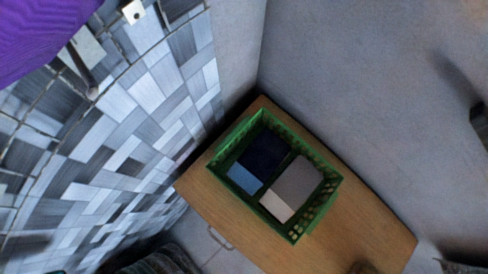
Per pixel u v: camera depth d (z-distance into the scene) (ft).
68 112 0.480
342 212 1.495
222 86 1.306
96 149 0.698
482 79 0.348
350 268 1.356
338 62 0.932
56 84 0.389
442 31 0.396
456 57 0.406
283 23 0.992
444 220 0.948
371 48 0.715
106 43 0.450
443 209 0.911
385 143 1.069
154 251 2.858
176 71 0.809
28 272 0.592
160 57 0.674
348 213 1.491
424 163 0.876
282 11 0.923
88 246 1.118
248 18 0.944
